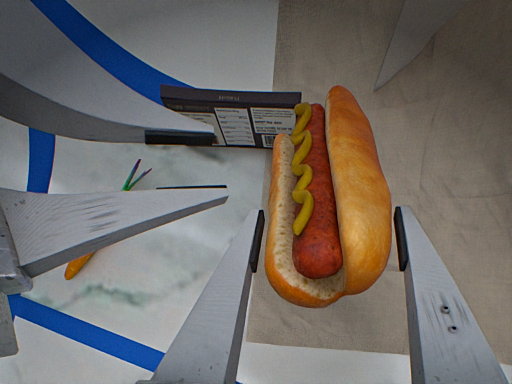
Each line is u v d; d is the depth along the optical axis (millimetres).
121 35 408
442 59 360
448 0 344
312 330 405
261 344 416
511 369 374
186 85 400
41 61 114
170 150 411
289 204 154
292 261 138
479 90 356
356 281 131
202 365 107
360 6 369
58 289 452
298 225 122
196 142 139
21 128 438
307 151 155
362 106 370
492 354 91
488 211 362
